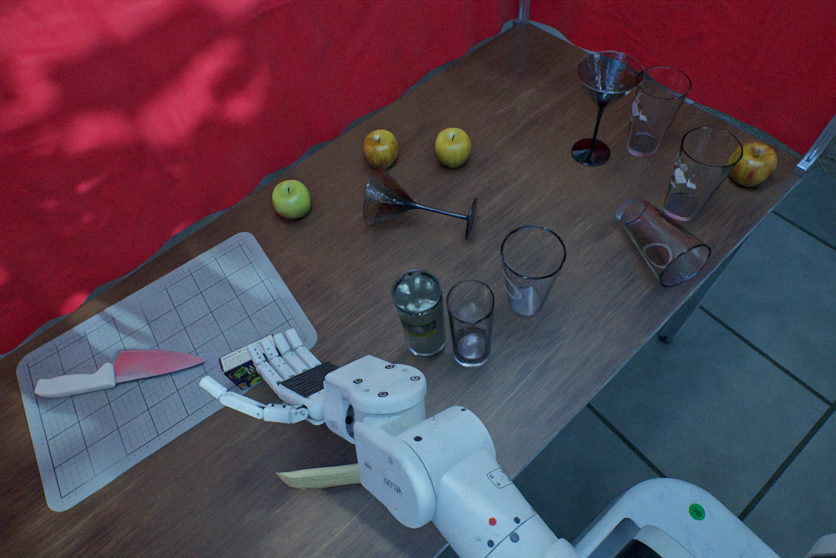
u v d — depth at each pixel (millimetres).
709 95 989
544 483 1334
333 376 544
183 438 748
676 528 920
